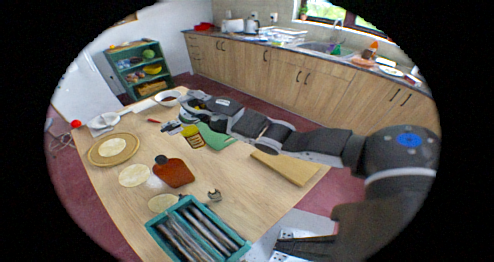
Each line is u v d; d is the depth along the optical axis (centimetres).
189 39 232.0
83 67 129.8
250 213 52.1
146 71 214.6
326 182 138.0
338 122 166.8
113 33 168.0
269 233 70.4
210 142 73.4
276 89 192.9
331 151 24.6
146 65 228.4
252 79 207.6
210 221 37.8
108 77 202.4
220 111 33.9
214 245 33.9
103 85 155.8
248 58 187.3
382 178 17.5
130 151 68.8
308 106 179.1
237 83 232.7
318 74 145.9
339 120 164.6
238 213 52.1
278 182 60.2
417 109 106.7
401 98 111.0
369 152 20.5
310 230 71.7
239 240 32.3
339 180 139.1
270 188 58.5
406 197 11.2
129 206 52.9
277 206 53.7
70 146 168.0
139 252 42.1
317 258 25.3
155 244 44.4
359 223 15.5
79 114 156.2
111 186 58.2
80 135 78.7
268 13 180.8
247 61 191.7
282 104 211.7
